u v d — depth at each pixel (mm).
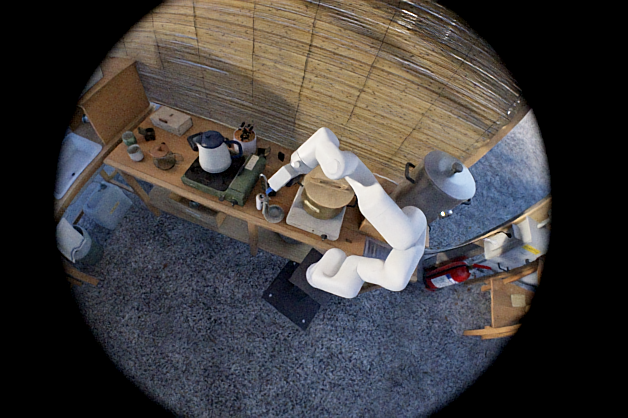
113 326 1281
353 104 976
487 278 1700
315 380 1362
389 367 1477
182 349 1311
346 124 1076
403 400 1365
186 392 1184
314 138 583
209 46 928
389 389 1395
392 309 1696
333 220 1081
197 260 1631
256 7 740
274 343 1438
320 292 1066
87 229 1543
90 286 1363
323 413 1267
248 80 1033
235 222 1571
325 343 1496
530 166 3326
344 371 1419
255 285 1615
